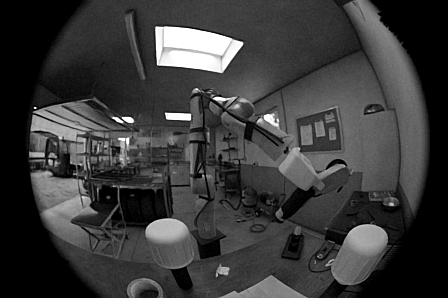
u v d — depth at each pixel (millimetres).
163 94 2204
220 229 1775
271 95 2394
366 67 617
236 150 3791
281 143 268
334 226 344
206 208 495
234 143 3979
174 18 664
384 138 417
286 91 2009
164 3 464
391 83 221
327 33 655
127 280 119
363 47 495
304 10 499
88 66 715
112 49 721
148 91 1967
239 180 3633
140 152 4047
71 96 1008
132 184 1412
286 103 2037
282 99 2104
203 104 574
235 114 310
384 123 409
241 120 307
